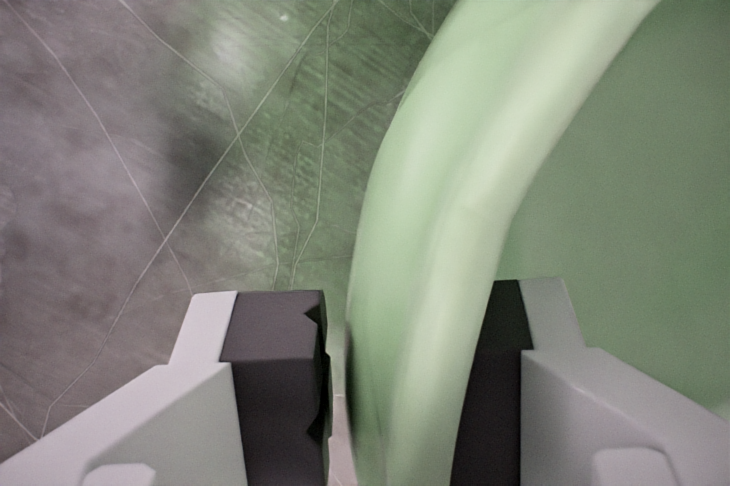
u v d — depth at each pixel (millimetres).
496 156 82
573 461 95
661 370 175
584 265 165
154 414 91
